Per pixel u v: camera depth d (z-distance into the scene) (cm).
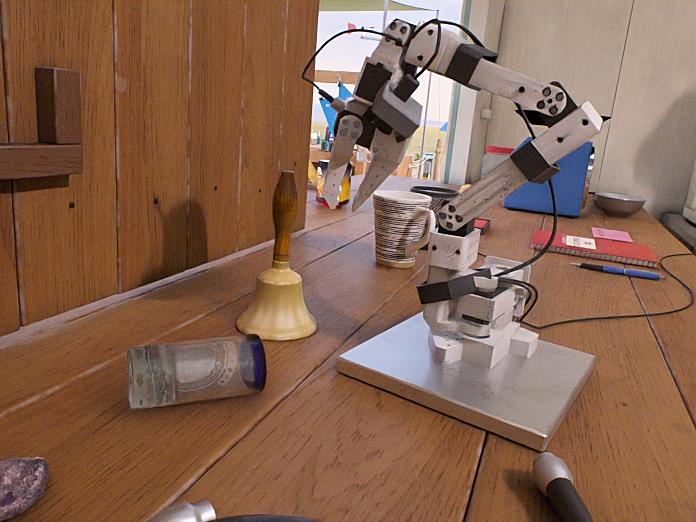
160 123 60.5
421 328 54.6
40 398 39.5
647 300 76.4
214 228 73.5
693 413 45.2
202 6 63.8
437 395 41.6
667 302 76.3
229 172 74.7
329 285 70.7
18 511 27.4
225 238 76.4
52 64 46.9
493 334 48.8
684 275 93.1
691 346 60.3
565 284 80.9
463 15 192.8
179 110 63.1
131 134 56.7
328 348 51.6
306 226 106.2
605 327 63.9
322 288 69.3
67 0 47.2
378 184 50.4
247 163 78.6
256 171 81.3
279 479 32.6
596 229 130.6
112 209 56.0
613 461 37.4
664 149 214.5
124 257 58.7
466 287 46.6
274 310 53.0
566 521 29.3
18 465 29.4
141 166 58.8
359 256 86.9
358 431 38.3
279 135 86.0
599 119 39.4
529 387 44.0
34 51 45.1
